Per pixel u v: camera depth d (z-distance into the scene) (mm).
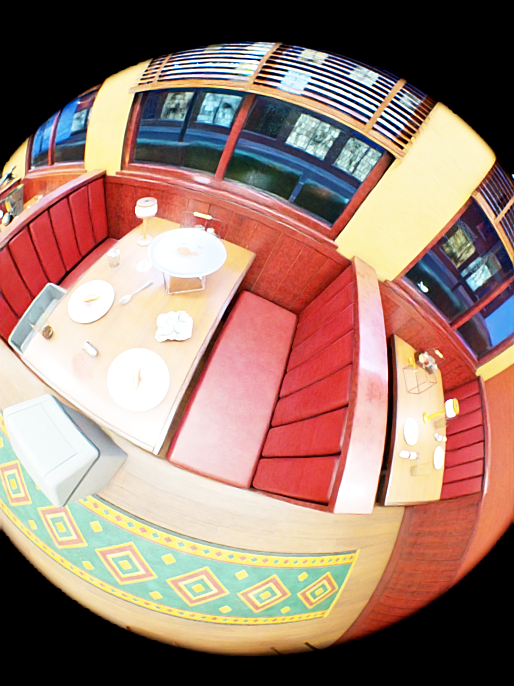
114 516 895
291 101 419
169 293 913
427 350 1244
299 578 979
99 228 1152
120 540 811
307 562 1079
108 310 784
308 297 1391
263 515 1234
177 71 250
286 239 1100
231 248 1189
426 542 945
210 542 1024
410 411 1096
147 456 1198
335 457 569
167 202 1044
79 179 709
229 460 961
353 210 860
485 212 411
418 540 1052
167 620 450
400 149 447
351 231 940
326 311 1119
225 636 434
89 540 699
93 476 678
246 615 670
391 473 859
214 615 618
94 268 841
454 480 1055
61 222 767
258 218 1030
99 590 420
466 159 283
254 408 1125
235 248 1200
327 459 593
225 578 880
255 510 1240
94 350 656
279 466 801
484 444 947
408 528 1283
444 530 865
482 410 1127
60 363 613
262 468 910
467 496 817
